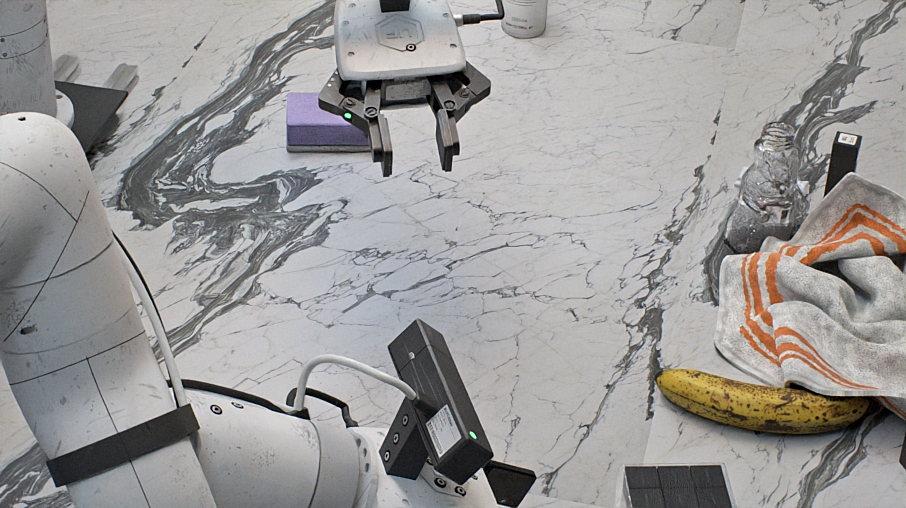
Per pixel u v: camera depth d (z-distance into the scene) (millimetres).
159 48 2002
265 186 1785
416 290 1654
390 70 1453
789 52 2036
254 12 2076
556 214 1760
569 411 1522
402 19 1485
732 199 1791
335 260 1688
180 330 1596
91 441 1048
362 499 1162
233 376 1547
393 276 1670
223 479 1111
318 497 1141
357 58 1459
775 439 1501
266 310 1623
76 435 1051
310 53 2003
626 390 1547
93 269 1045
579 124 1897
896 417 1528
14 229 1003
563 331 1611
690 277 1682
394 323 1613
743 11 2113
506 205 1770
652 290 1664
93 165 1807
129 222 1728
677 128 1897
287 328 1603
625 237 1732
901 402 1476
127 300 1072
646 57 2018
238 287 1650
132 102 1907
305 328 1603
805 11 2117
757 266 1622
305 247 1703
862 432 1511
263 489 1124
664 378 1522
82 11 2066
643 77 1981
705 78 1983
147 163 1813
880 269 1614
